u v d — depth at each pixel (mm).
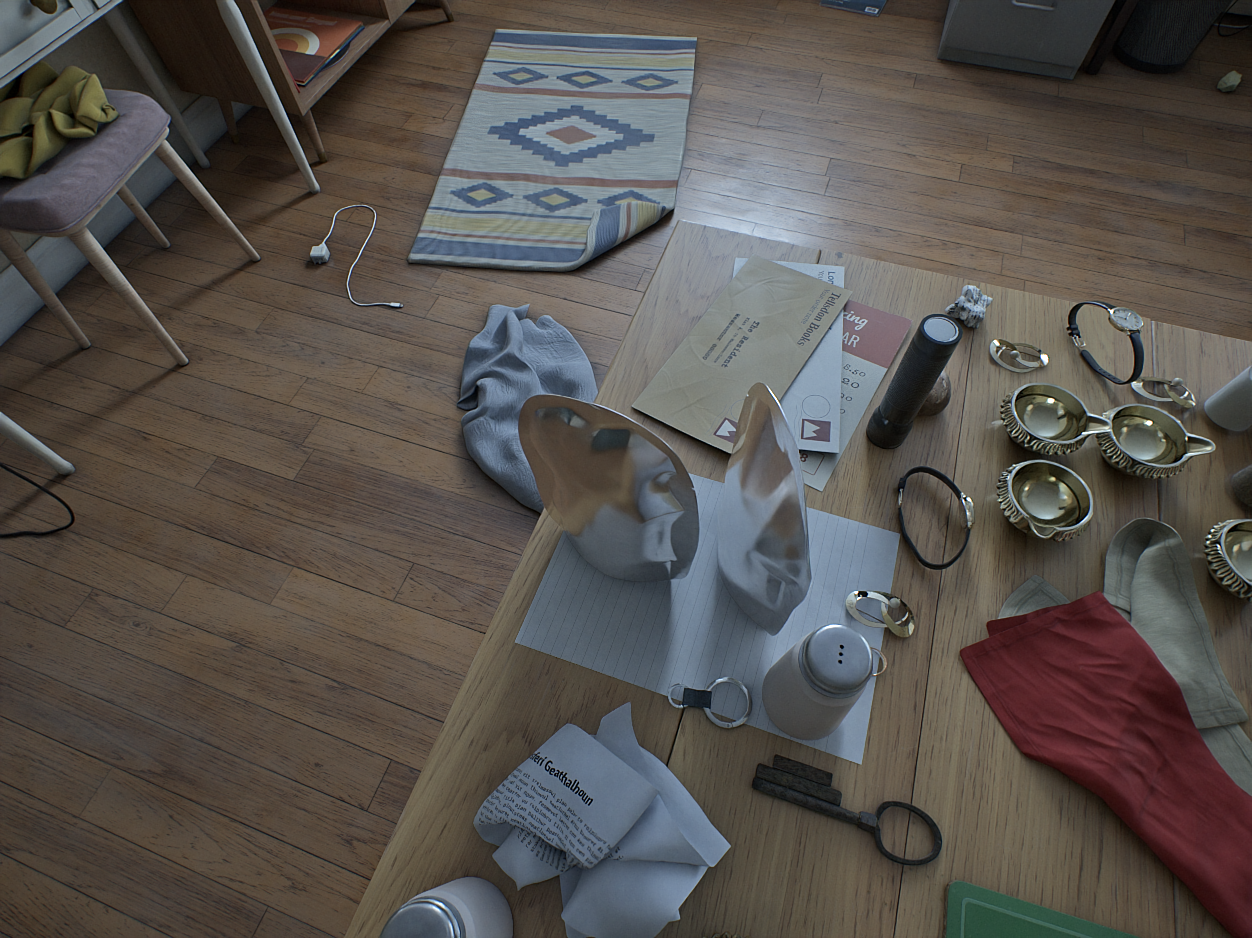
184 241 1828
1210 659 474
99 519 1404
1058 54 2053
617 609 510
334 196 1908
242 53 1582
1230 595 505
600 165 1939
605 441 387
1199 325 1599
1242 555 513
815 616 504
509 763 458
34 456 1487
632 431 371
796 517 368
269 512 1403
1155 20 2025
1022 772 448
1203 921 405
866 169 1915
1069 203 1824
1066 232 1768
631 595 516
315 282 1738
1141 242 1743
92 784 1147
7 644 1274
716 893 418
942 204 1833
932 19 2306
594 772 409
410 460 1459
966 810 437
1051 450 543
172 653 1258
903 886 417
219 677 1233
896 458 572
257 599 1307
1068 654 477
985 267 1711
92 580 1335
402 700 1205
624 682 483
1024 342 632
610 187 1889
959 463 568
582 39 2270
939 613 503
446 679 1222
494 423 1439
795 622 502
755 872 423
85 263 1789
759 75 2161
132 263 1789
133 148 1369
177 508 1413
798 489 362
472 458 1458
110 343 1649
